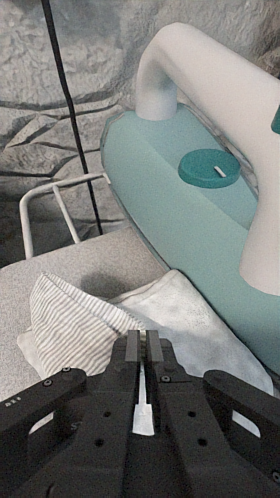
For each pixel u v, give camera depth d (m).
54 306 0.140
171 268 0.196
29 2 0.276
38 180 0.456
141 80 0.192
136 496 0.051
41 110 0.366
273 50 0.438
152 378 0.100
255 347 0.150
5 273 0.207
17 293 0.196
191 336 0.146
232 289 0.144
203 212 0.151
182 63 0.133
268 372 0.152
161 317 0.149
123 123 0.218
